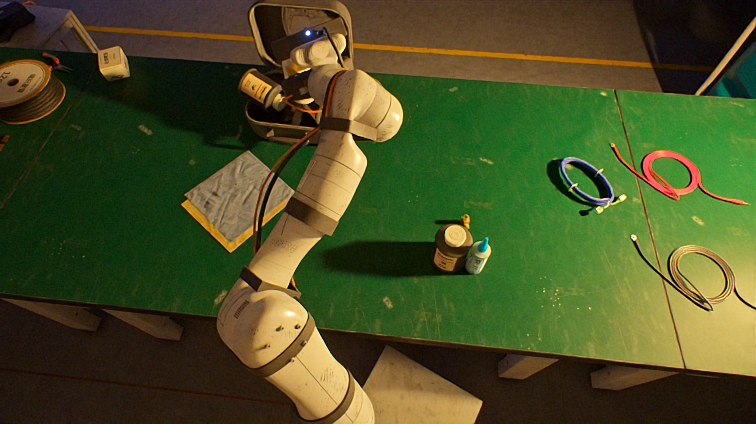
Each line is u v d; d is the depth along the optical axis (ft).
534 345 3.119
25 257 3.524
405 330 3.183
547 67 8.559
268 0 3.700
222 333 1.617
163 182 3.917
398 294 3.332
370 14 9.525
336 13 3.916
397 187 3.869
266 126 3.914
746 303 3.275
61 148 4.140
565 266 3.448
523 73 8.471
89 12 9.636
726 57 6.380
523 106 4.395
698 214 3.697
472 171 3.959
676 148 4.087
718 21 9.306
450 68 8.564
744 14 9.431
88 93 4.540
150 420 5.228
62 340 5.750
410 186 3.874
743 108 4.358
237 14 9.559
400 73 8.496
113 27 9.340
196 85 4.593
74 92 4.550
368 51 8.857
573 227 3.638
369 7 9.663
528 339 3.142
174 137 4.205
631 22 9.308
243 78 3.818
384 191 3.847
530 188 3.854
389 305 3.286
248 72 3.836
